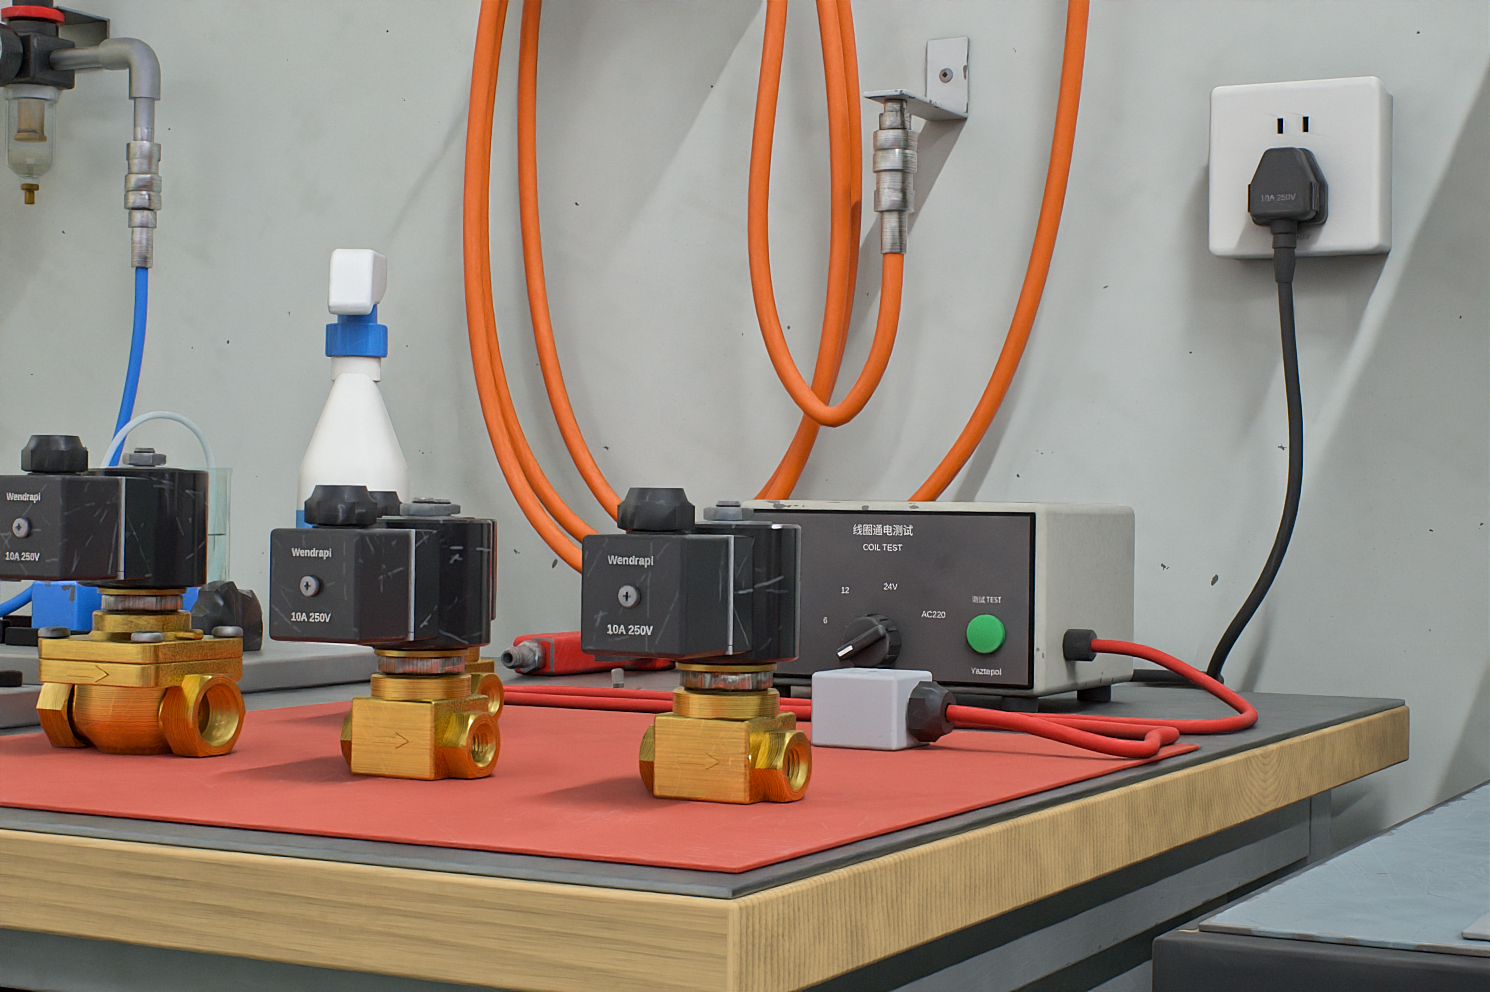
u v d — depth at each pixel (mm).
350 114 1527
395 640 743
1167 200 1282
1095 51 1302
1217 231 1232
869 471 1359
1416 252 1222
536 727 953
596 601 687
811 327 1377
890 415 1354
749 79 1398
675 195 1419
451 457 1488
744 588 707
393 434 1376
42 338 1642
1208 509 1270
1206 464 1271
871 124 1362
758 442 1392
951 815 706
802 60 1382
